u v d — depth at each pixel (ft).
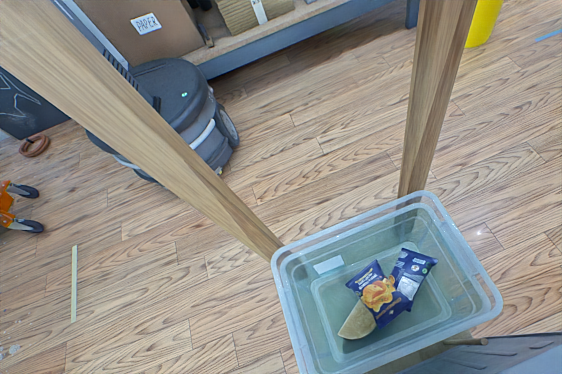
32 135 4.237
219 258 2.813
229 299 2.613
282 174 3.126
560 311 2.126
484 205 2.579
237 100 3.786
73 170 3.750
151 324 2.639
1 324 2.919
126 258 3.004
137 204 3.302
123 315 2.727
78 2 2.529
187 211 3.133
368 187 2.868
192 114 2.533
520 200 2.542
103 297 2.849
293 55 3.993
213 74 3.360
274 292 2.568
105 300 2.831
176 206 3.190
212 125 2.776
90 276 2.985
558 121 2.819
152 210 3.225
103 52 2.031
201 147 2.804
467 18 0.677
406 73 3.463
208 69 3.291
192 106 2.515
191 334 2.533
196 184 0.807
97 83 0.504
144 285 2.828
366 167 2.976
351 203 2.823
